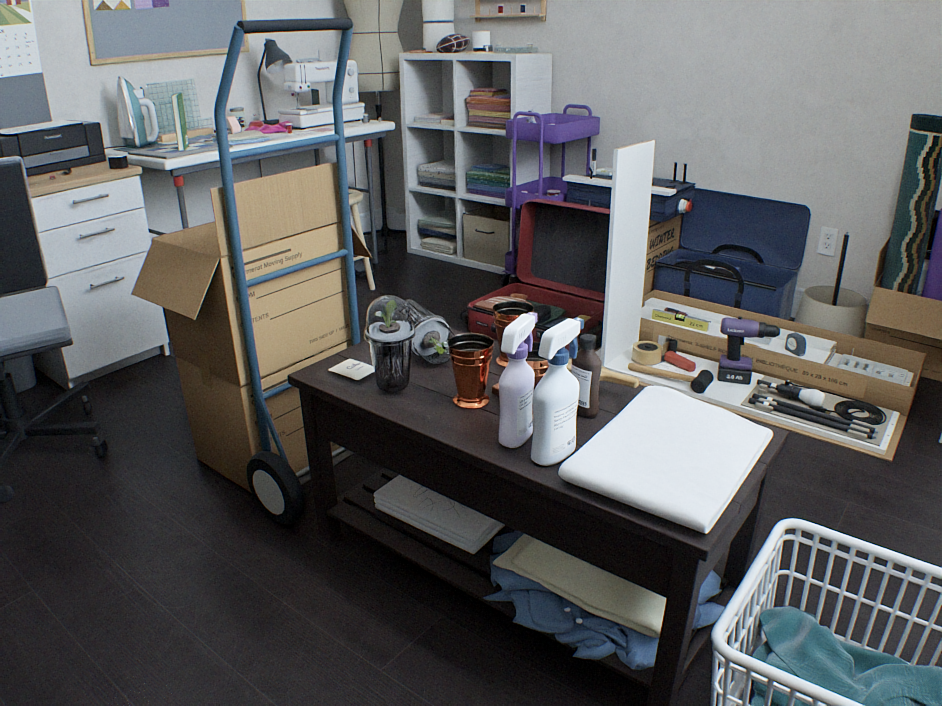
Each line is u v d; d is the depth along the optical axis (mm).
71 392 2196
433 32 3474
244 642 1420
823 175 2754
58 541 1697
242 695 1296
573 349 1201
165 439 2156
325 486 1659
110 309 2461
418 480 1422
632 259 2524
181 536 1732
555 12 3244
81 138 2455
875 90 2520
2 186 1534
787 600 1390
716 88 2907
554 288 3018
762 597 1314
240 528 1766
